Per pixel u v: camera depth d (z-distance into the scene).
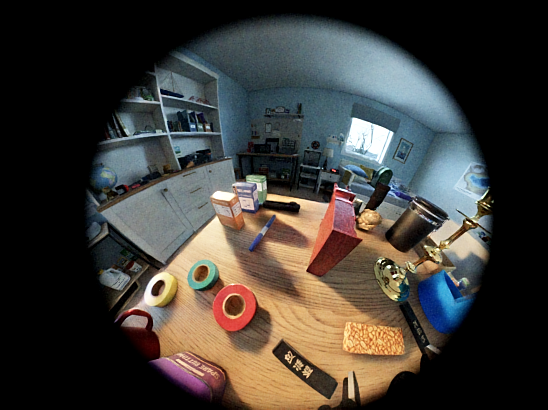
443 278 0.075
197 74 0.419
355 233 0.093
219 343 0.070
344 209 0.129
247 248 0.208
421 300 0.097
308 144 2.040
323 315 0.116
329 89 1.172
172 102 0.408
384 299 0.124
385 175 1.331
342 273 0.176
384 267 0.171
